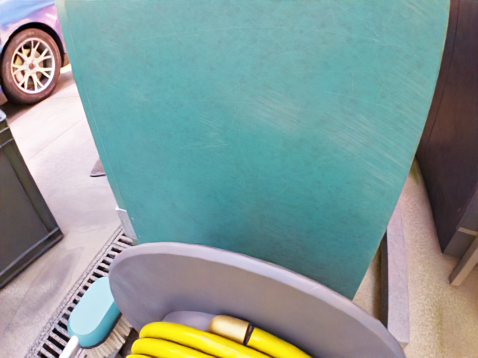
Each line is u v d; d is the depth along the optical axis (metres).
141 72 0.290
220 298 0.228
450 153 0.679
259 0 0.201
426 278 0.644
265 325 0.231
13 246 0.690
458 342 0.506
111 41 0.273
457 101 0.633
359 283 0.387
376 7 0.169
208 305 0.245
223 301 0.229
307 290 0.179
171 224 0.463
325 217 0.333
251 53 0.237
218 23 0.227
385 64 0.197
